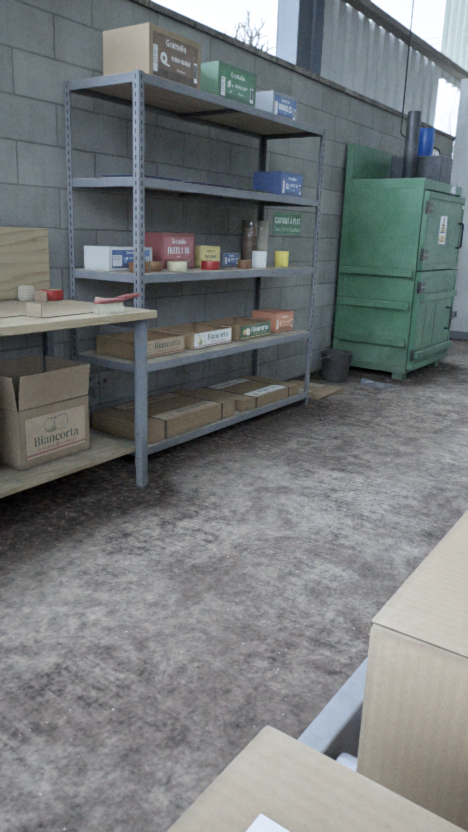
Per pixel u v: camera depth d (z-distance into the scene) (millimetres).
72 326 2553
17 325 2347
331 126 5494
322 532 2753
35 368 3119
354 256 5826
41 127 3210
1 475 2717
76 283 3565
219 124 4206
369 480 3365
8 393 2698
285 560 2504
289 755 314
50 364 3135
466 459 3743
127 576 2348
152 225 3964
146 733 1617
